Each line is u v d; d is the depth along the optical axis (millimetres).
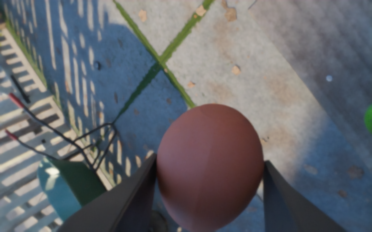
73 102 2575
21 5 2502
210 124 141
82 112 2539
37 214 2321
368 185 1188
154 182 162
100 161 2128
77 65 2282
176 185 142
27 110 1910
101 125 2222
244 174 138
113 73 2016
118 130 2272
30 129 2576
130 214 121
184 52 1540
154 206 2393
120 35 1811
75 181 1893
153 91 1823
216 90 1506
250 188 143
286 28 362
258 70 1309
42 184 2238
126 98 2035
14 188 2297
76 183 1888
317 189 1355
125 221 114
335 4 316
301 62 367
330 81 353
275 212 134
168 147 147
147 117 1968
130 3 1646
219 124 140
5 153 2433
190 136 140
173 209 152
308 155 1316
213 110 147
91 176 2020
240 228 1819
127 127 2173
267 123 1390
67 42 2244
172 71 1651
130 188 128
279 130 1363
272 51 1231
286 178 1445
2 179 2279
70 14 2069
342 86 346
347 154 1196
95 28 1946
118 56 1907
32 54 2741
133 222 126
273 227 136
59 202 2274
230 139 138
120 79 1992
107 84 2117
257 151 145
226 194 137
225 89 1468
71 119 2734
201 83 1551
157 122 1921
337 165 1244
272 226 138
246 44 1295
